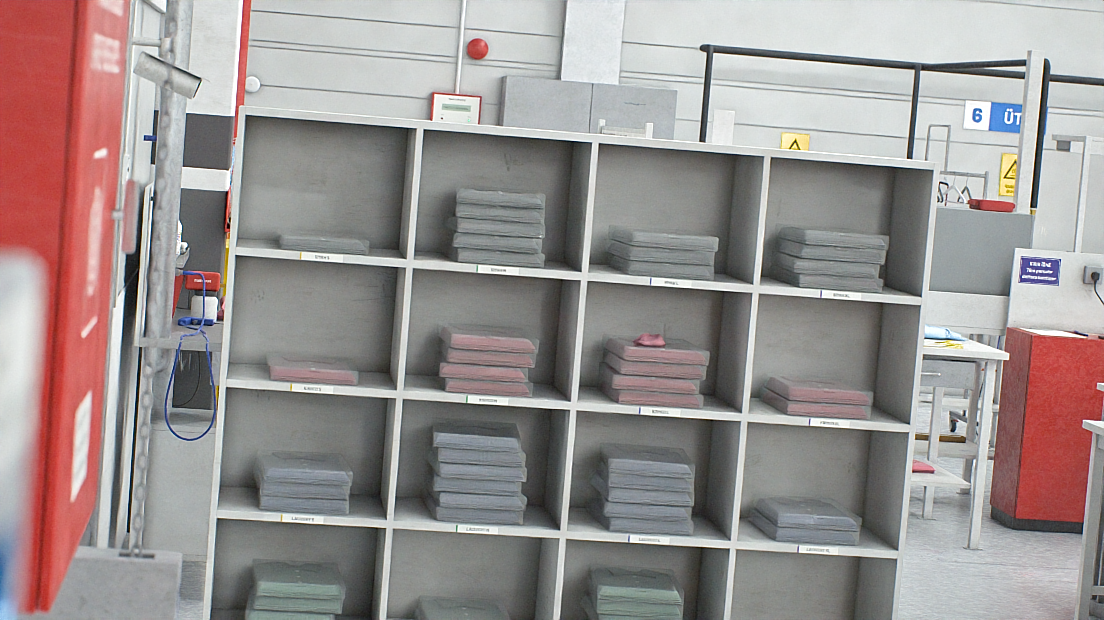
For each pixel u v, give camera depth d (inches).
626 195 284.83
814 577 291.51
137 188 116.37
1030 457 440.15
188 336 322.02
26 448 29.46
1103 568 364.76
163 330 316.53
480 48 650.78
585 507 287.51
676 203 285.60
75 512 105.88
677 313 286.76
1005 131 671.83
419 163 264.78
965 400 562.72
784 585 291.16
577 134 266.52
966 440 481.55
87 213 100.17
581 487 287.25
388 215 281.80
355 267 281.89
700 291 286.85
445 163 282.05
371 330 282.74
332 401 282.93
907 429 273.76
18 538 29.26
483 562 286.67
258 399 281.91
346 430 283.42
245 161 279.36
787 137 664.88
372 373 281.56
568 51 651.18
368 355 282.95
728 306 283.55
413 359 283.60
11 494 27.97
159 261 315.54
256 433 282.23
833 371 289.57
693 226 286.08
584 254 267.76
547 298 284.81
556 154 283.46
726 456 278.38
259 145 279.38
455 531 268.79
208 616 266.42
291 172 280.08
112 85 110.09
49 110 93.44
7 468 27.28
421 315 283.26
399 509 275.66
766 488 289.86
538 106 644.82
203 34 363.55
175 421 324.73
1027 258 452.27
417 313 283.19
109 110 109.27
